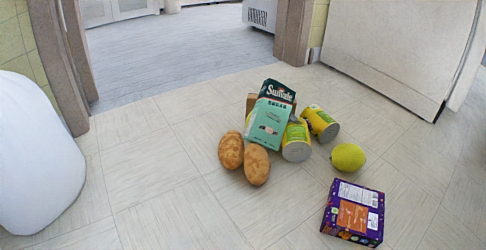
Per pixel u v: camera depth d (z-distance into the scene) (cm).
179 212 45.3
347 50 95.2
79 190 43.2
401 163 58.4
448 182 51.7
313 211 46.8
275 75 98.6
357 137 67.3
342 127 71.1
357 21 85.5
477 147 64.3
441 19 56.2
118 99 79.1
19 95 30.6
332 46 101.3
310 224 44.2
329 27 98.6
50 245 33.6
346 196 45.6
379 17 76.5
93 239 37.4
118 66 103.5
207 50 120.7
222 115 73.5
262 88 60.6
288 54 107.4
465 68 54.5
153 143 61.5
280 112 58.9
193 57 112.2
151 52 118.2
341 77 101.8
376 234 38.0
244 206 47.5
